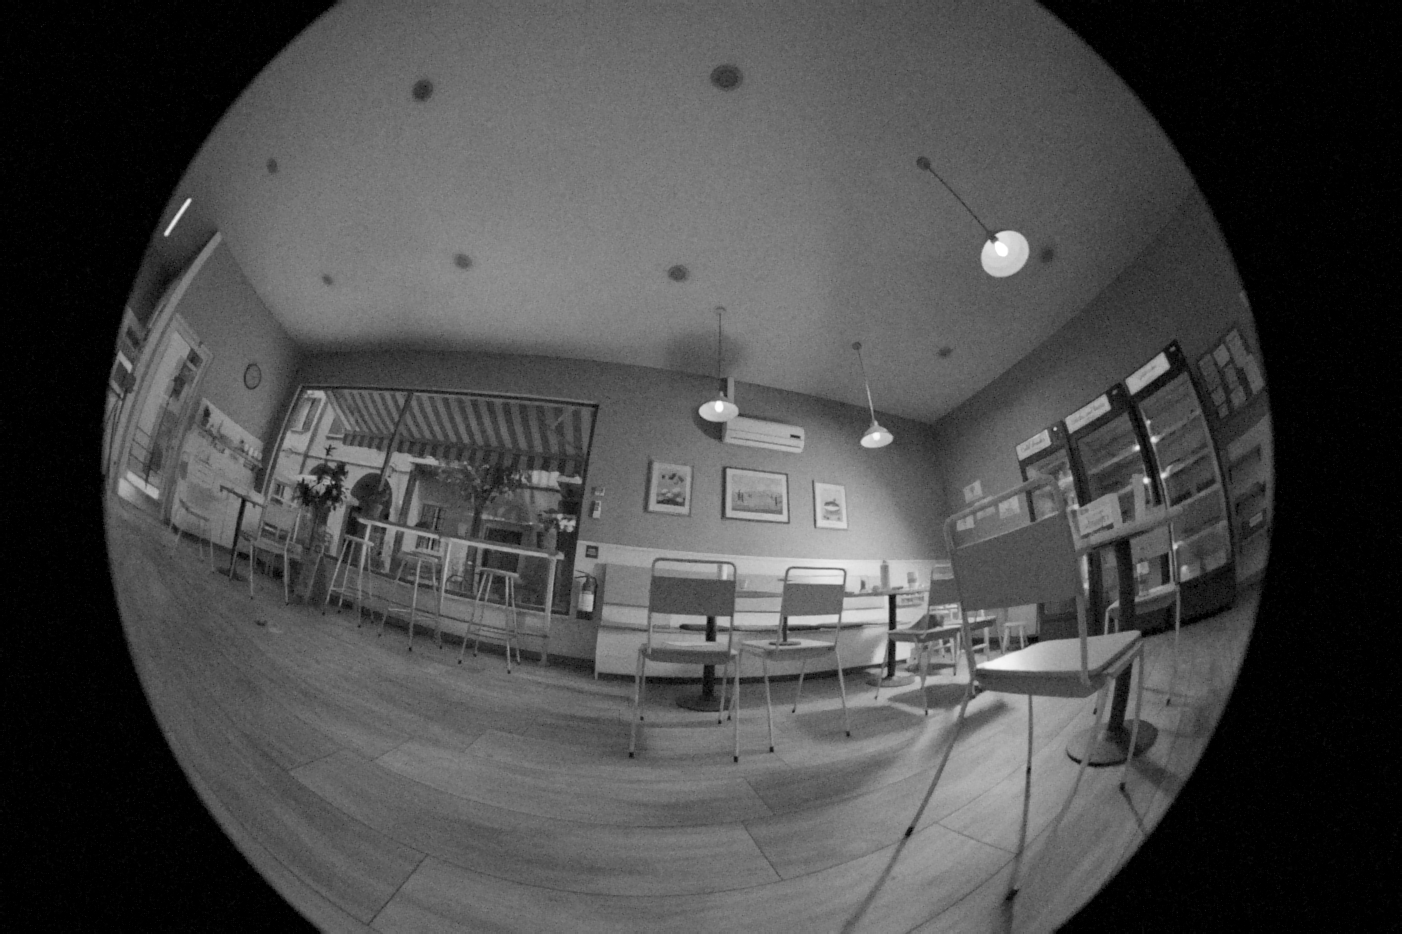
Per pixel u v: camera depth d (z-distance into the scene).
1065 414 2.328
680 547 3.383
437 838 0.353
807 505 3.779
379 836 0.254
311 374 3.128
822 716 1.628
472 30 0.595
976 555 0.602
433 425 4.436
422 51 0.580
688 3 0.689
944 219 1.794
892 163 1.522
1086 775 0.259
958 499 3.968
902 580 3.671
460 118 1.218
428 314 3.022
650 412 3.823
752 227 2.262
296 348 2.942
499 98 1.166
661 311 3.187
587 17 0.735
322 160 0.948
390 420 4.265
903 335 3.096
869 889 0.299
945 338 2.990
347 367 3.293
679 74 1.174
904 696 1.768
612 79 1.188
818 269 2.555
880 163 1.552
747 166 1.783
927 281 2.403
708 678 2.028
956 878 0.221
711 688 2.009
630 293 2.977
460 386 3.524
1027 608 2.553
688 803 0.779
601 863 0.448
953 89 0.815
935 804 0.547
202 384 1.188
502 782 0.717
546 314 3.209
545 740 1.130
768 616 3.246
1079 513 0.788
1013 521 3.005
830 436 4.159
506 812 0.566
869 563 3.669
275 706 0.415
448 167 1.564
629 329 3.436
